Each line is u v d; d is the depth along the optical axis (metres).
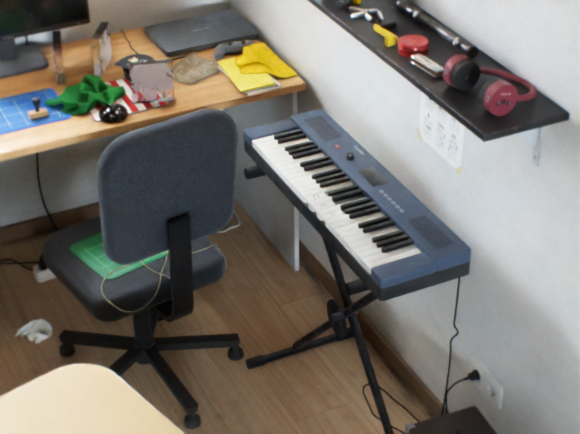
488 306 3.143
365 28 2.959
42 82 3.789
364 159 3.267
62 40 4.077
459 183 3.119
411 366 3.672
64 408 2.769
